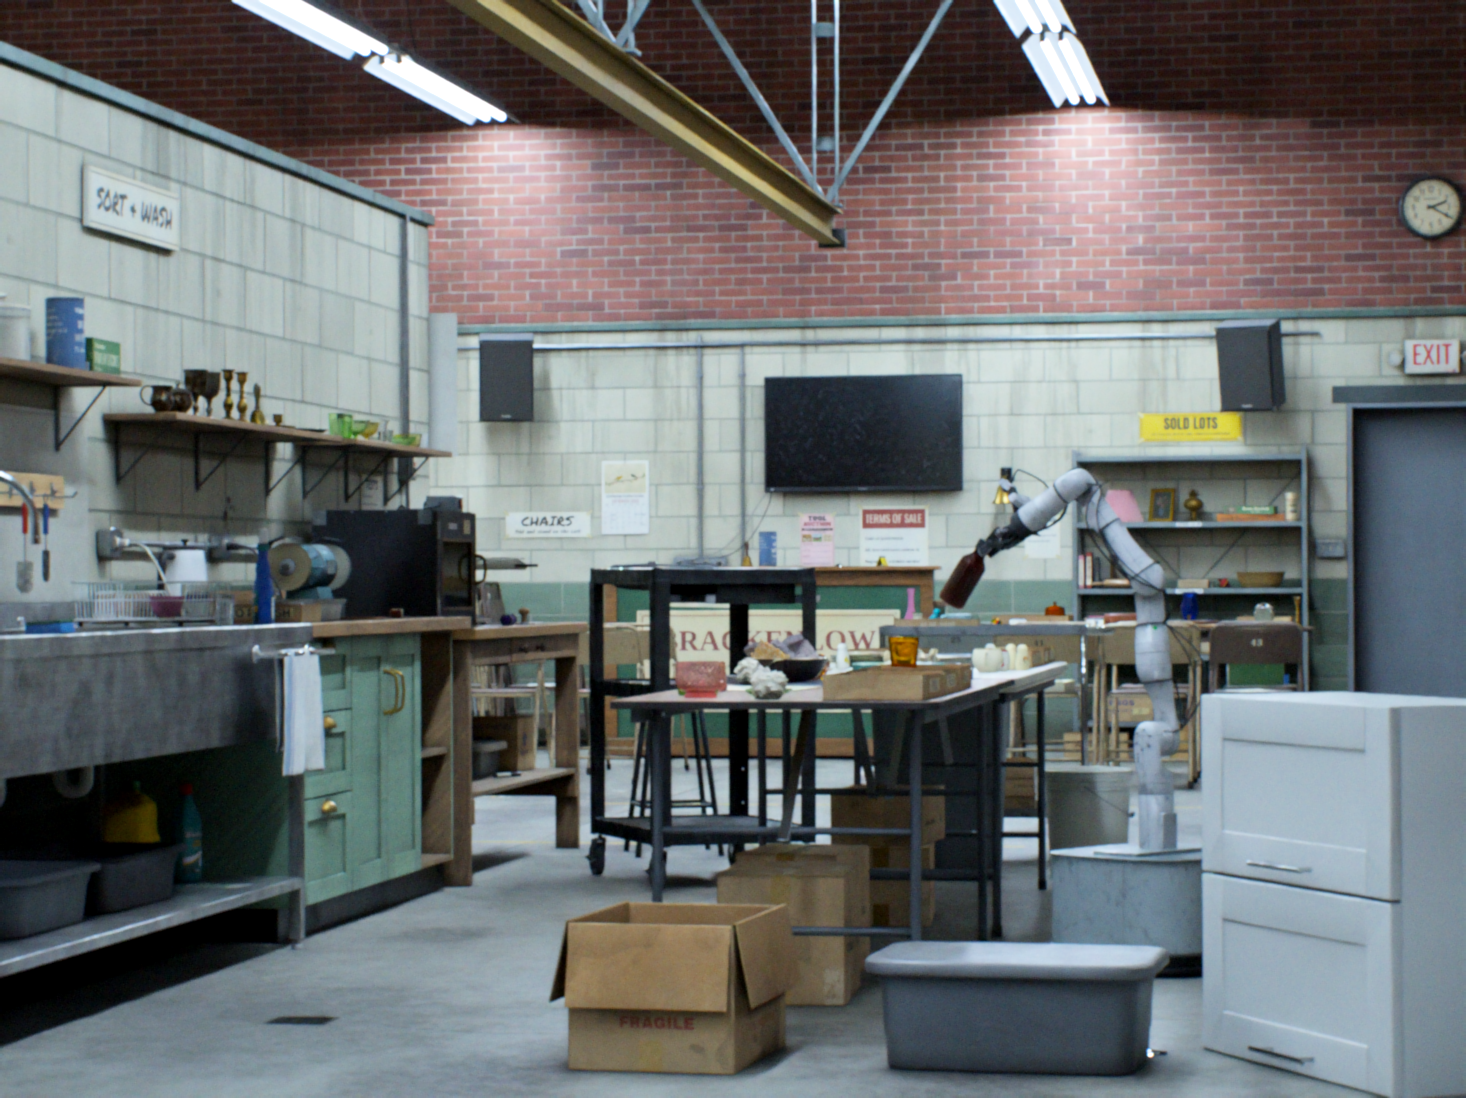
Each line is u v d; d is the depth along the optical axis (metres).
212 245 10.583
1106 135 20.722
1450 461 20.580
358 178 21.568
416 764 10.633
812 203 14.361
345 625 9.740
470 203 21.429
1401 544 20.627
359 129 21.565
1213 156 20.600
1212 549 20.576
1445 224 20.312
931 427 20.803
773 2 21.095
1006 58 20.832
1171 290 20.636
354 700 9.970
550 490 21.318
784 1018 7.336
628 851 12.677
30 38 21.968
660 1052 6.944
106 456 9.661
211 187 10.578
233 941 9.547
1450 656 20.568
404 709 10.531
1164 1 20.668
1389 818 6.548
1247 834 7.081
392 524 11.354
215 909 8.612
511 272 21.378
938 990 6.937
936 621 12.130
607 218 21.269
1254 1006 7.057
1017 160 20.818
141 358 9.948
